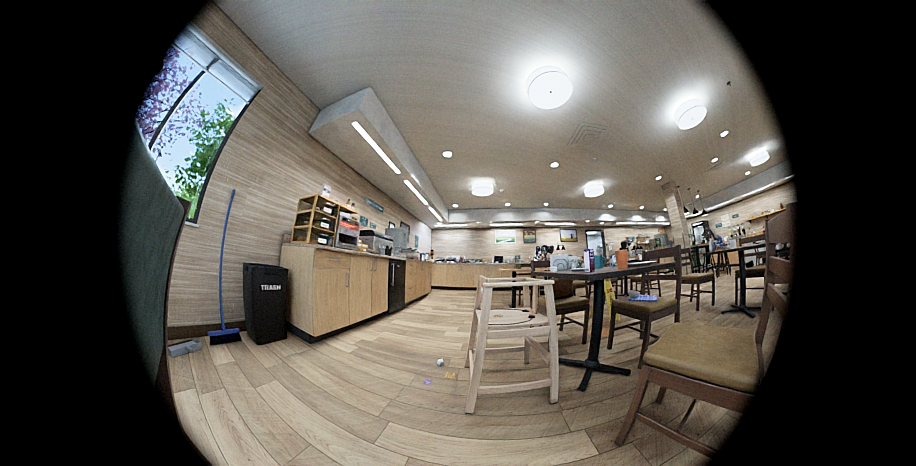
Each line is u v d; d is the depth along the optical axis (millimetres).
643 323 860
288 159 1249
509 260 5598
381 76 1286
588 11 424
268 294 822
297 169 1394
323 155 1757
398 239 3105
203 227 438
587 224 5455
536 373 868
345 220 1666
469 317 2384
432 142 2510
